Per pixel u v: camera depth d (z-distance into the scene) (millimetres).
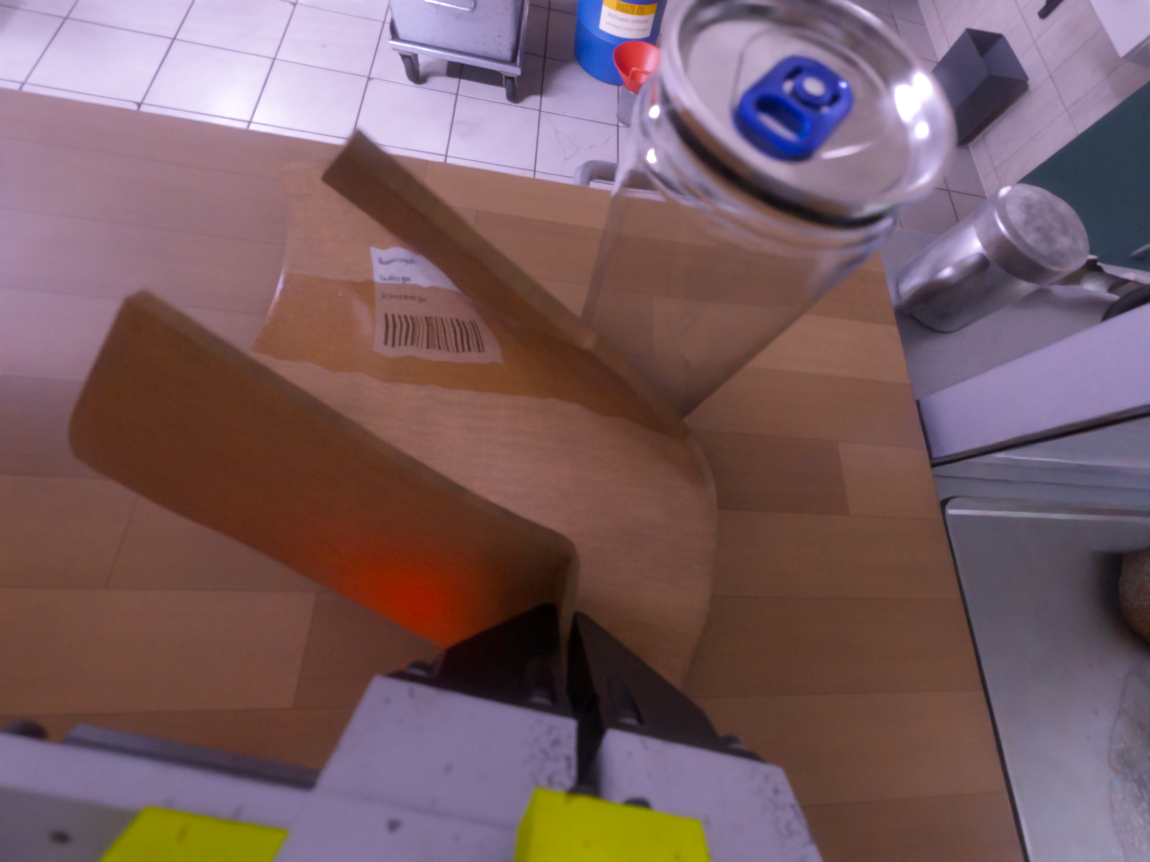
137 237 203
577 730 108
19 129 209
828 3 80
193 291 199
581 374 131
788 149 67
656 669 170
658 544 159
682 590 160
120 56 1301
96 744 71
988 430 222
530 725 83
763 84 71
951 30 2089
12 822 61
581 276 241
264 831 63
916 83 78
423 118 1436
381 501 97
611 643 134
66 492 166
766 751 182
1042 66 1688
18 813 61
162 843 58
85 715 147
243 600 166
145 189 211
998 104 1724
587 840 59
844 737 189
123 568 162
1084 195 1185
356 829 59
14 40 1254
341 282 204
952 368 323
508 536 112
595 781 86
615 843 60
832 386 248
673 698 112
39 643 151
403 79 1474
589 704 105
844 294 272
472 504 101
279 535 106
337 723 159
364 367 198
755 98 70
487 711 83
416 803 65
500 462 182
